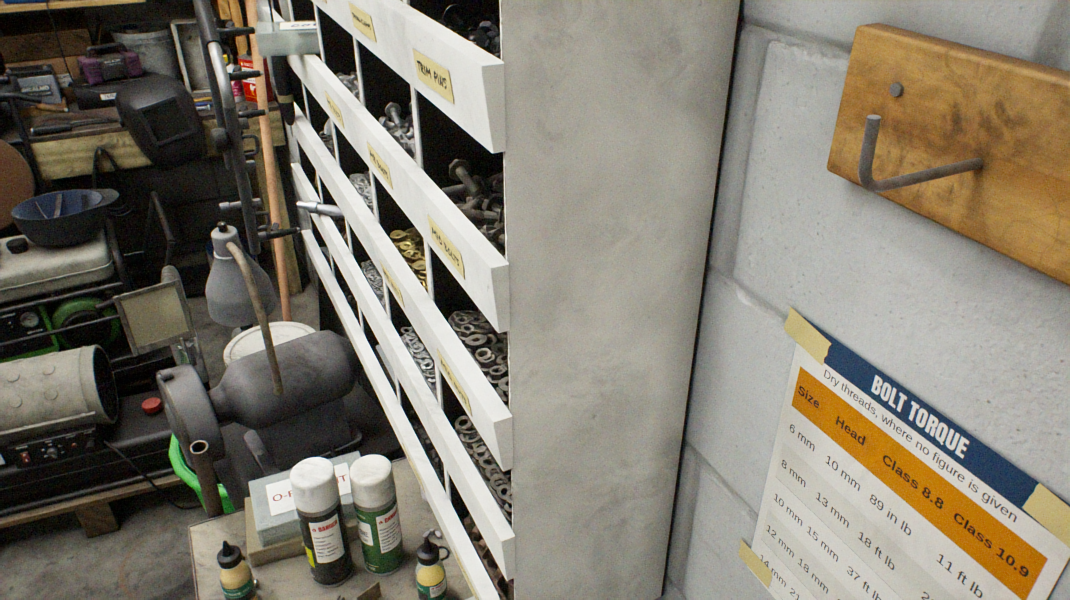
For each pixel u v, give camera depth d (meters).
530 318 0.598
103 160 2.811
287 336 2.532
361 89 0.858
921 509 0.504
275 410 1.382
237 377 1.362
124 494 2.239
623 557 0.816
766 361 0.618
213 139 1.271
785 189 0.553
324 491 1.091
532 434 0.662
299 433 1.450
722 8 0.539
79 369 2.120
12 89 2.635
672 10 0.522
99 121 2.768
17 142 2.647
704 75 0.560
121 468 2.247
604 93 0.529
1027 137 0.366
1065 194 0.356
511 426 0.640
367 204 1.031
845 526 0.576
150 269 2.798
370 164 0.856
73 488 2.253
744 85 0.566
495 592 0.829
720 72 0.565
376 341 1.279
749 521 0.696
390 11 0.627
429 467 0.990
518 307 0.587
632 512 0.783
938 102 0.404
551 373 0.637
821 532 0.603
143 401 2.372
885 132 0.439
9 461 2.134
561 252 0.580
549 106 0.515
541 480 0.696
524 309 0.591
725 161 0.606
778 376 0.609
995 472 0.446
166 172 3.552
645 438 0.734
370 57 0.849
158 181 3.555
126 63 2.946
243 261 1.188
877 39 0.429
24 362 2.129
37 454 2.118
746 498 0.690
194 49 3.114
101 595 2.108
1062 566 0.421
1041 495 0.422
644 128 0.559
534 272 0.578
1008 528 0.447
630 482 0.757
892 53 0.423
